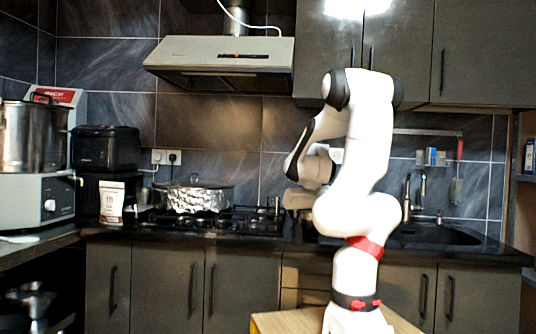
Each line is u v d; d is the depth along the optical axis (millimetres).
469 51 1519
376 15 1547
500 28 1506
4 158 1270
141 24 1975
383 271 1317
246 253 1358
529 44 1498
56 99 1691
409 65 1542
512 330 1284
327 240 1349
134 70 1987
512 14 1500
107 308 1413
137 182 1935
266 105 1930
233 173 1957
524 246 1849
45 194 1348
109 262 1406
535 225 1841
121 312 1408
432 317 1307
